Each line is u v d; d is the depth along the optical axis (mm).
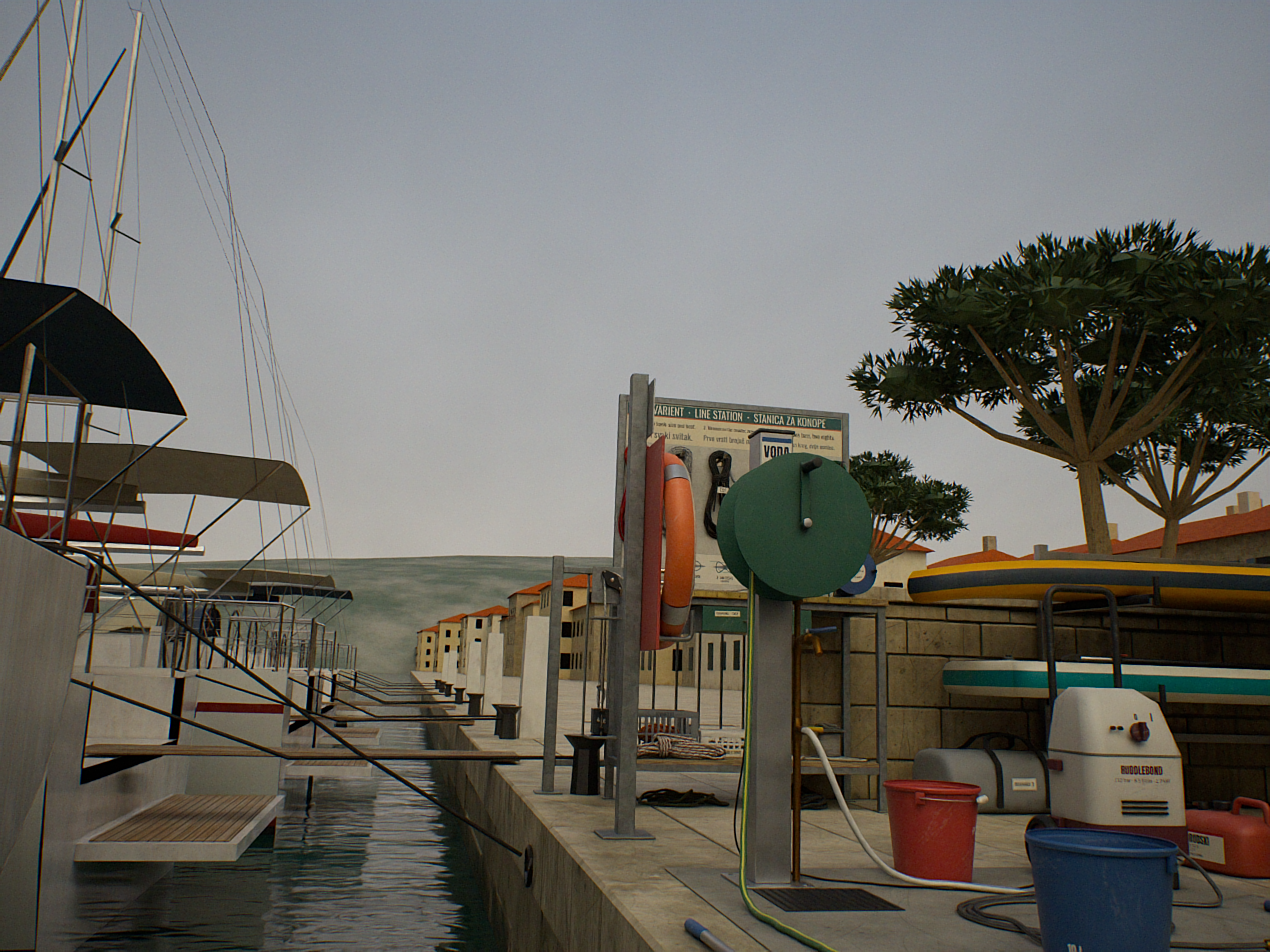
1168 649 5525
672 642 3706
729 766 4489
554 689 4964
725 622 4585
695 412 5158
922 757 4827
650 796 4705
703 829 3887
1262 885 3113
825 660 5142
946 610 5317
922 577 4775
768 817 2864
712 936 2154
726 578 5042
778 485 2799
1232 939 2389
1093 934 1927
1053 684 3269
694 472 5104
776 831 2862
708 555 5045
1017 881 3020
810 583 2769
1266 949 2273
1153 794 3003
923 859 2935
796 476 2814
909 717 5173
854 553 2809
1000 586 4701
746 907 2555
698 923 2269
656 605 3563
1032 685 4486
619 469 5027
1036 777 4682
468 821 4137
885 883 2923
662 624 3628
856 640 5187
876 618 4753
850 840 3736
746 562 2745
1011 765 4675
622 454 5043
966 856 2946
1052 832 2173
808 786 5013
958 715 5227
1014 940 2310
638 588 3799
